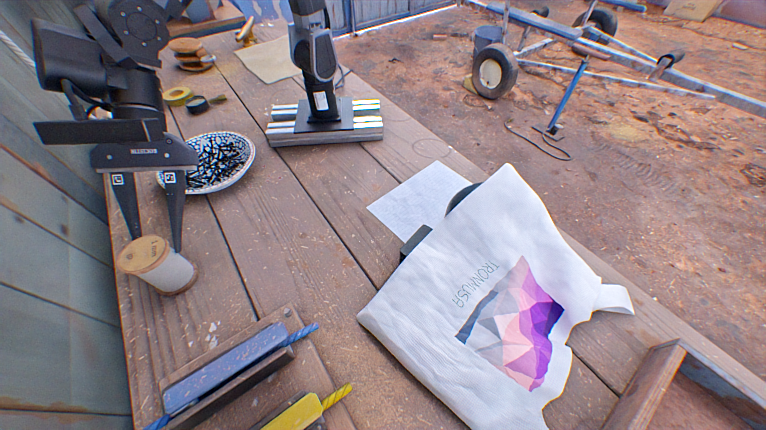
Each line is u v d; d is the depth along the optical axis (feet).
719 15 11.184
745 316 4.137
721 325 4.063
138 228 1.389
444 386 1.124
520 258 1.382
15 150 1.558
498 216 1.374
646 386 1.089
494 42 8.248
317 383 1.135
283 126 2.152
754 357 3.805
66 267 1.460
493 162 6.225
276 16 9.088
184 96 2.559
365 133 2.203
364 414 1.151
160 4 1.164
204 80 2.863
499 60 6.899
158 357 1.290
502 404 1.111
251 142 2.085
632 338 1.320
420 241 1.482
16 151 1.562
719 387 1.106
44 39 1.008
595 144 6.570
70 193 1.818
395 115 2.451
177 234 1.387
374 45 10.037
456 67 8.963
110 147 1.294
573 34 6.150
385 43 10.134
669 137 6.702
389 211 1.795
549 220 1.419
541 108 7.502
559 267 1.399
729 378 1.075
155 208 1.834
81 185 1.985
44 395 1.034
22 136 1.674
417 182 1.950
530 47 7.565
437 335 1.231
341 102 2.302
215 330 1.361
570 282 1.348
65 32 1.054
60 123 1.070
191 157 1.335
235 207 1.831
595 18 8.588
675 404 1.138
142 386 1.220
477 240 1.396
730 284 4.441
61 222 1.602
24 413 0.947
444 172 2.008
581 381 1.216
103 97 1.209
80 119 1.102
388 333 1.253
